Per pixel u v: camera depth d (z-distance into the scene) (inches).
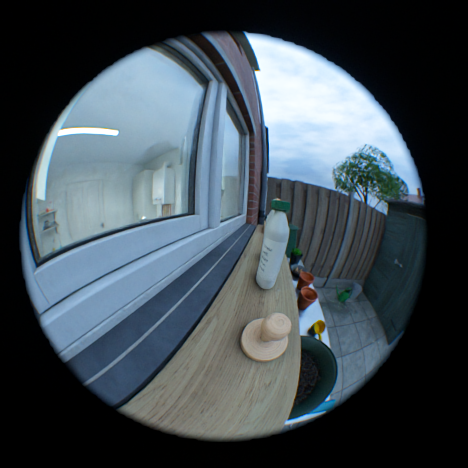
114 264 3.81
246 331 4.59
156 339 3.35
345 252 41.88
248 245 19.07
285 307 6.52
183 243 8.70
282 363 2.44
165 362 2.45
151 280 5.74
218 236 15.30
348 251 41.28
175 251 7.80
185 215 10.37
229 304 7.30
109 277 3.28
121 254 4.27
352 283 40.17
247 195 31.00
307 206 48.91
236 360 3.14
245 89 9.98
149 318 4.30
